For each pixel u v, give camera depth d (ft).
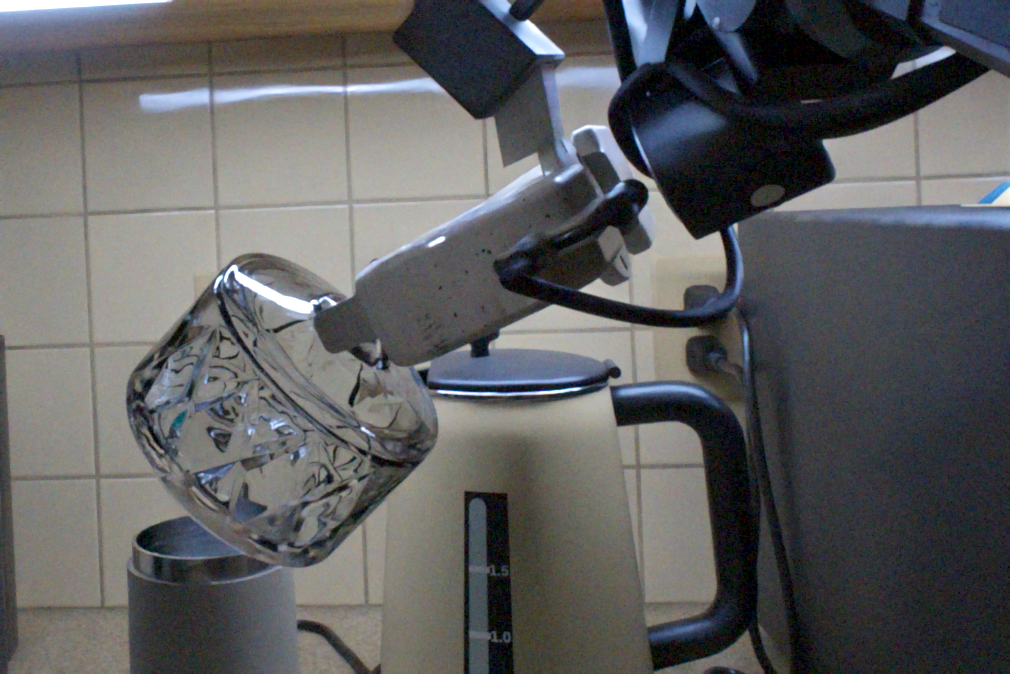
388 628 2.041
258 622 1.778
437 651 1.909
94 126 2.903
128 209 2.898
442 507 1.923
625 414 2.013
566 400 1.902
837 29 0.973
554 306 2.797
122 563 2.912
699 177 1.225
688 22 1.305
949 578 1.595
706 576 2.771
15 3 2.028
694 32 1.317
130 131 2.895
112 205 2.902
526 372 1.927
